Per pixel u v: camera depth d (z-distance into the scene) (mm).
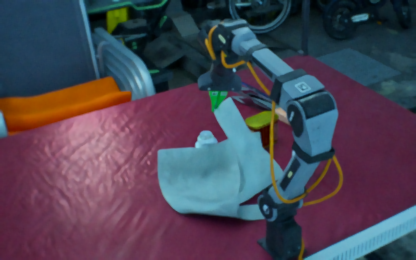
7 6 2511
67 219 1584
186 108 2096
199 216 1599
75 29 2658
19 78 2564
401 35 4939
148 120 2026
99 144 1899
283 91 1237
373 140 1918
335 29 4793
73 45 2663
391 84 4188
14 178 1740
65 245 1497
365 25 5122
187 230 1551
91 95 2561
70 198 1662
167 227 1560
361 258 2717
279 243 1447
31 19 2564
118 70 2684
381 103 2126
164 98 2158
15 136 1939
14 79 2553
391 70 4369
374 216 1597
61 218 1587
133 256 1467
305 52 2465
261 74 2321
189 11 4792
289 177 1336
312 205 1638
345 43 4791
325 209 1624
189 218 1592
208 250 1487
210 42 1429
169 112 2072
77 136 1940
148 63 3467
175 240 1518
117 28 4518
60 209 1620
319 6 5235
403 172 1768
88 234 1534
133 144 1899
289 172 1331
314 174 1761
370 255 2408
